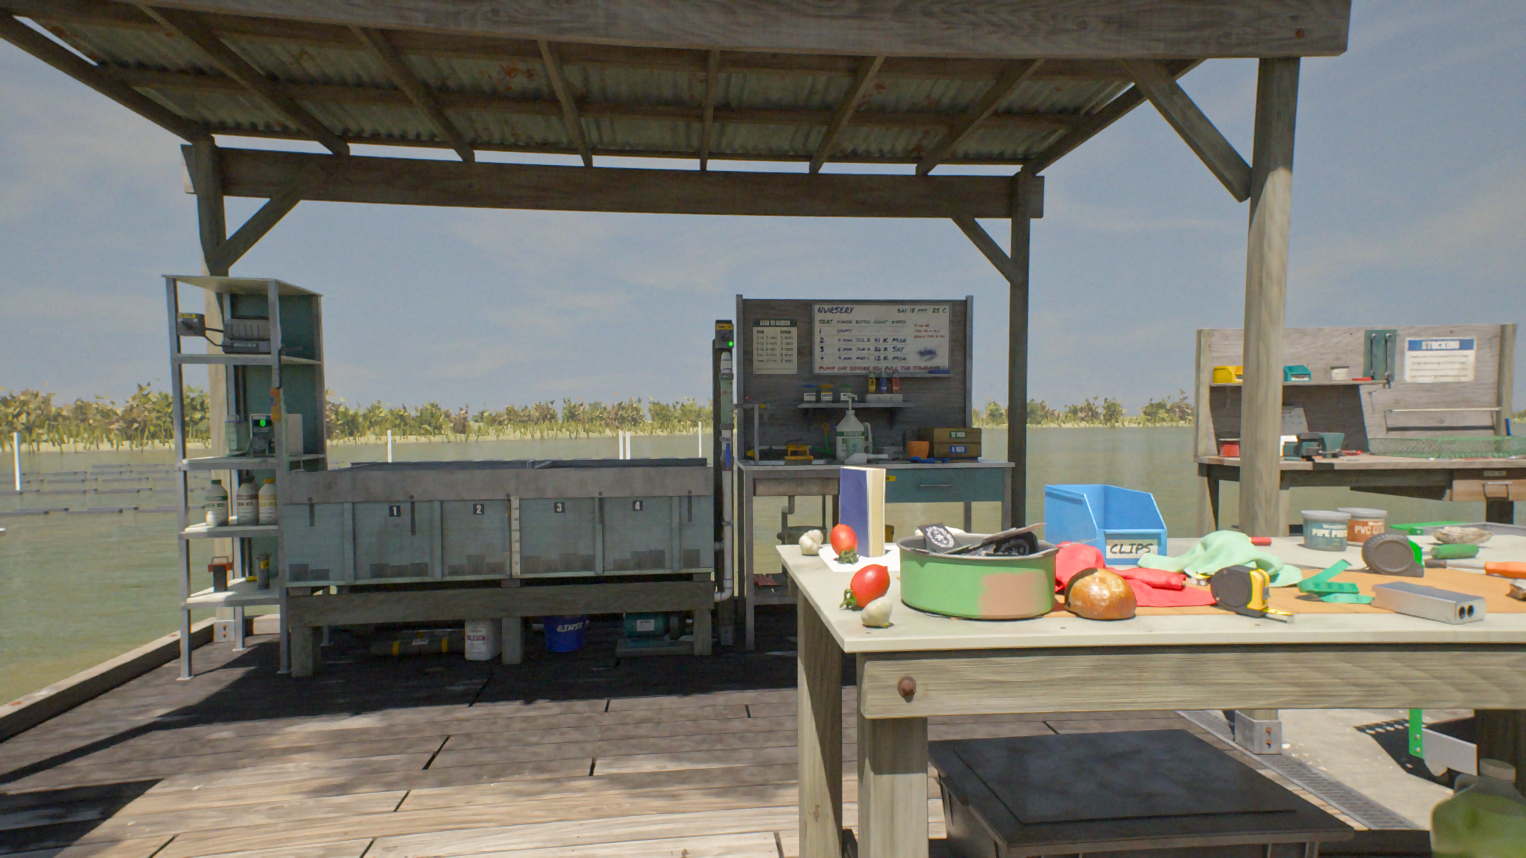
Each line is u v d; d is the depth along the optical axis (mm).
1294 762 2964
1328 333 5222
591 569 4029
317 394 4383
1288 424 5175
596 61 3595
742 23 2663
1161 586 1421
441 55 3566
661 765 2862
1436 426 5320
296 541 3882
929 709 1151
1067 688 1170
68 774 2982
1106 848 1382
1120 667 1177
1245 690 1197
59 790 2863
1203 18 2821
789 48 2685
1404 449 5308
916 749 1192
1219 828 1424
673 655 4145
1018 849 1358
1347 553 1821
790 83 4042
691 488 4050
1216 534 1537
